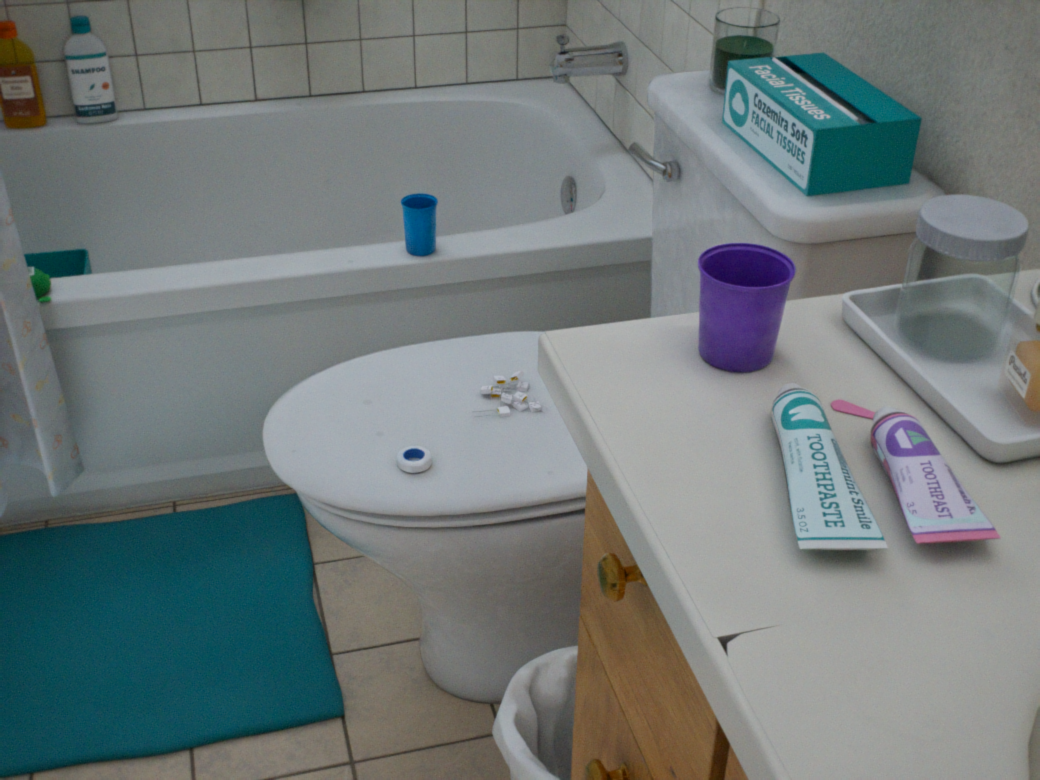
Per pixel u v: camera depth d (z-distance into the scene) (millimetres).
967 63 1339
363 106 2583
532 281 2104
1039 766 716
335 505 1477
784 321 1002
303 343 2057
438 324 2105
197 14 2455
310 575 1977
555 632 1729
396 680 1814
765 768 645
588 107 2575
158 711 1748
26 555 2008
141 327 1964
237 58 2520
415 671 1829
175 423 2075
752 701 672
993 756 644
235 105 2554
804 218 1330
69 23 2403
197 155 2542
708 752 821
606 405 901
